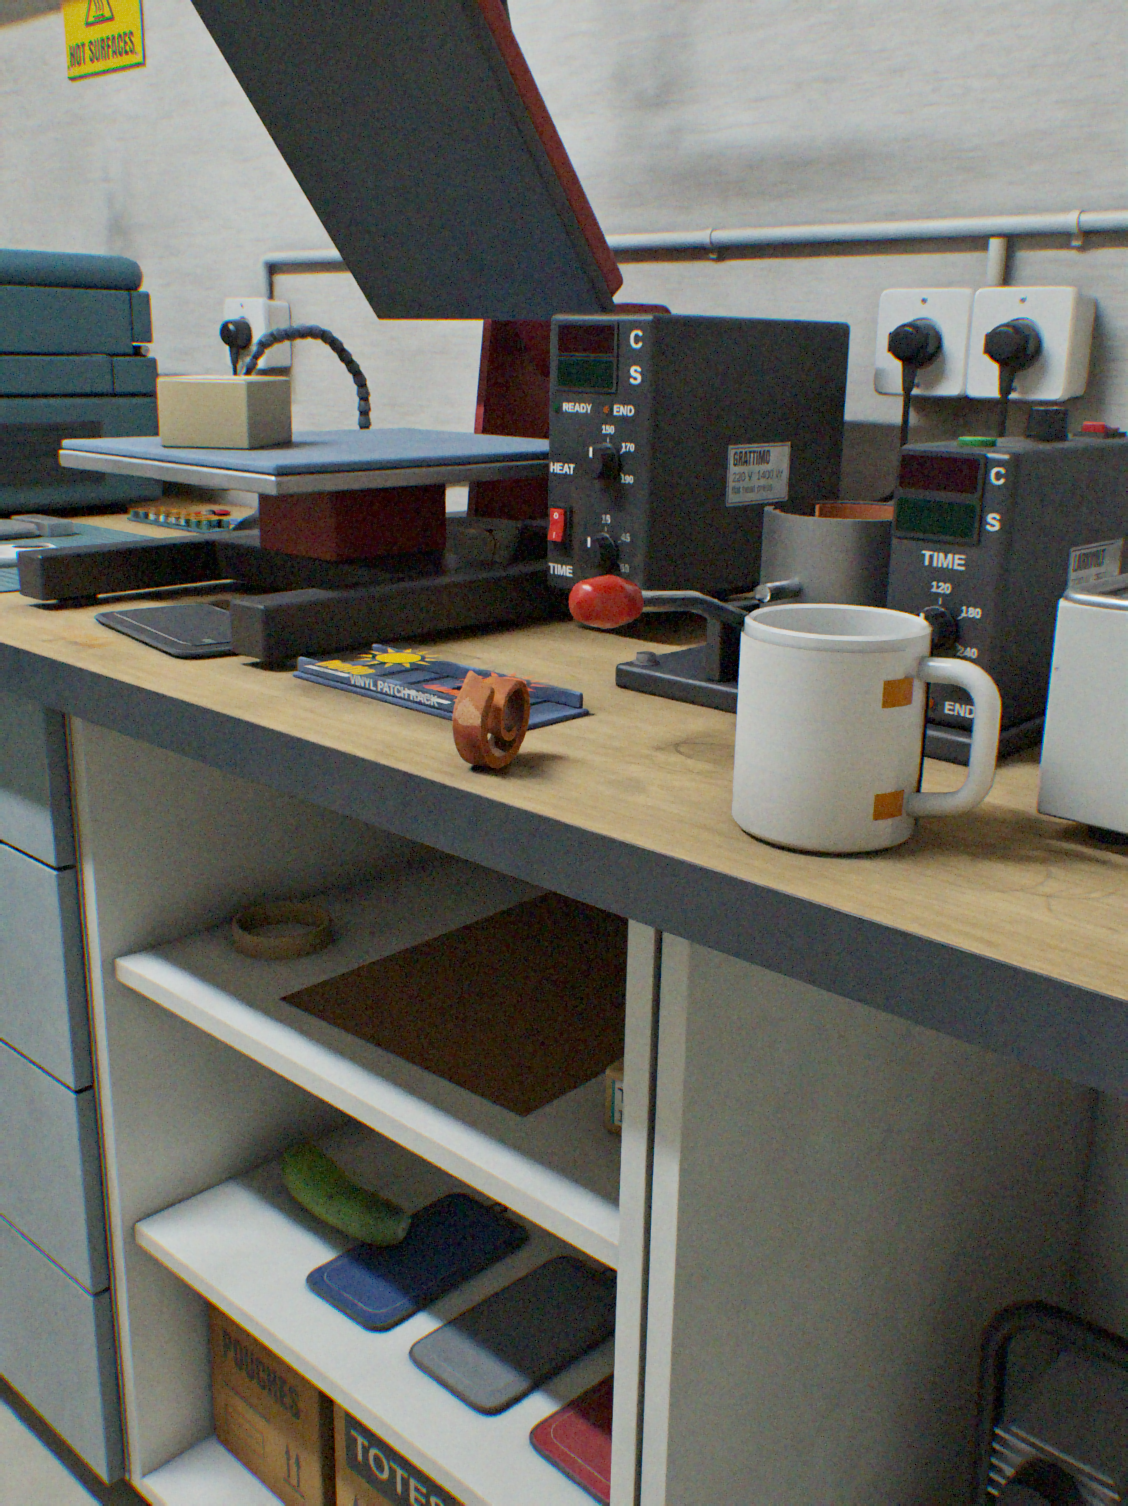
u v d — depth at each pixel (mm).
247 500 1903
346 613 980
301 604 951
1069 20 1067
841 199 1224
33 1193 1303
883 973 553
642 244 1358
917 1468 1076
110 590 1175
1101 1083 499
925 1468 1087
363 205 1213
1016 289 1089
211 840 1222
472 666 975
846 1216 904
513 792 701
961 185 1148
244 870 1254
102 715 941
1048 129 1093
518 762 752
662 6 1311
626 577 1041
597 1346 1101
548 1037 1054
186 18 1799
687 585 1065
